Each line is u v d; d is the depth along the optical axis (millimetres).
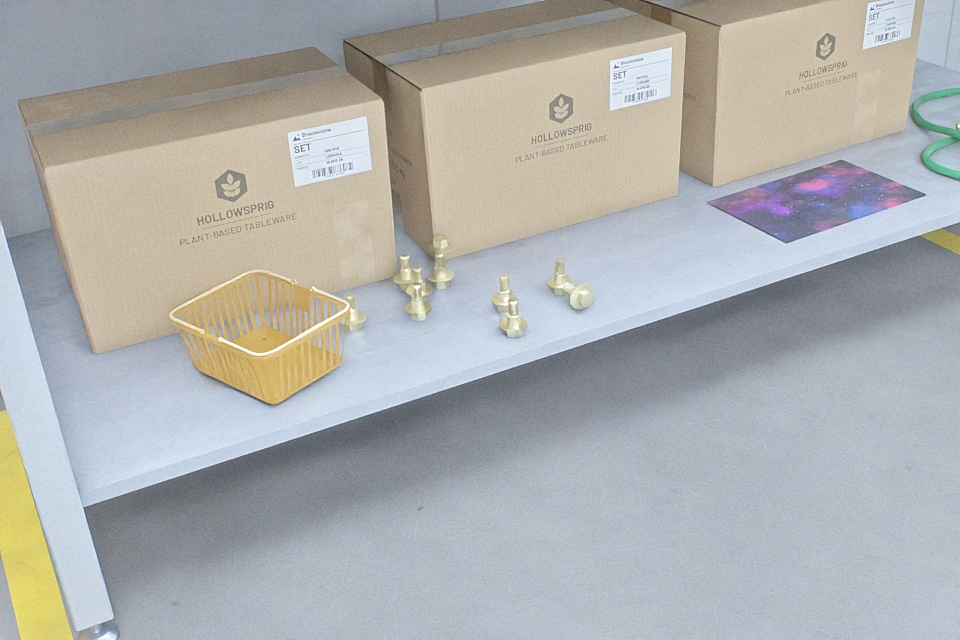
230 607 1284
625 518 1379
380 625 1247
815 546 1318
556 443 1517
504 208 1584
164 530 1406
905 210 1634
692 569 1296
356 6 1860
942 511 1359
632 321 1422
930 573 1271
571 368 1674
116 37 1709
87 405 1310
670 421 1546
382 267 1526
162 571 1342
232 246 1420
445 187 1525
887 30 1777
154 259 1384
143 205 1348
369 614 1263
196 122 1385
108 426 1270
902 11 1776
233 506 1439
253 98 1450
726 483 1426
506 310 1441
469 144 1514
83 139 1355
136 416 1285
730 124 1699
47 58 1676
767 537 1336
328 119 1401
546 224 1629
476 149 1522
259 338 1412
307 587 1305
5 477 1517
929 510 1361
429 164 1499
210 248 1409
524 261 1561
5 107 1678
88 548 1177
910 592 1247
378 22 1889
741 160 1741
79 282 1356
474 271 1544
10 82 1667
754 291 1842
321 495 1449
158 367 1373
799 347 1689
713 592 1263
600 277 1510
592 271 1525
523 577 1300
